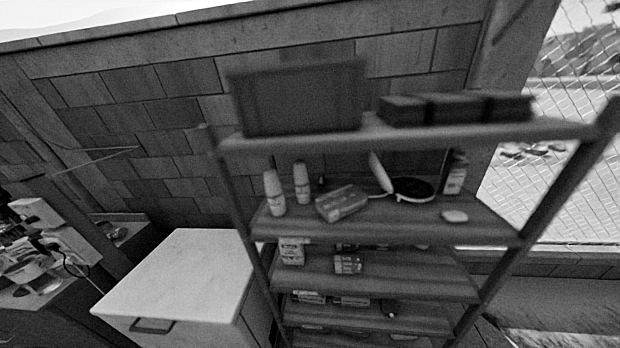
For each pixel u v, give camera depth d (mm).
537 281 1483
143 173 1367
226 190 545
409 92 923
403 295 744
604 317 1242
